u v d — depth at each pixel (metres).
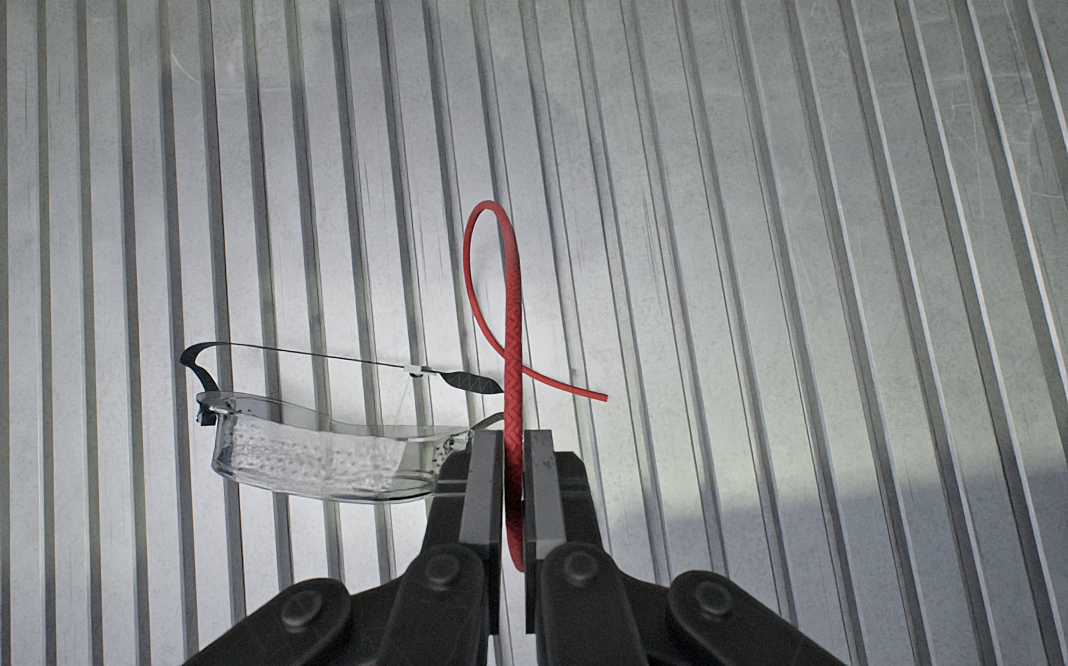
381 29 0.325
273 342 0.315
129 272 0.325
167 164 0.330
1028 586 0.251
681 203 0.289
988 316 0.266
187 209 0.321
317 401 0.300
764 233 0.282
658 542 0.282
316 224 0.311
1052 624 0.251
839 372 0.271
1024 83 0.276
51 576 0.310
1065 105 0.273
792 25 0.302
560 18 0.308
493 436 0.107
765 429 0.272
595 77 0.303
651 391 0.280
